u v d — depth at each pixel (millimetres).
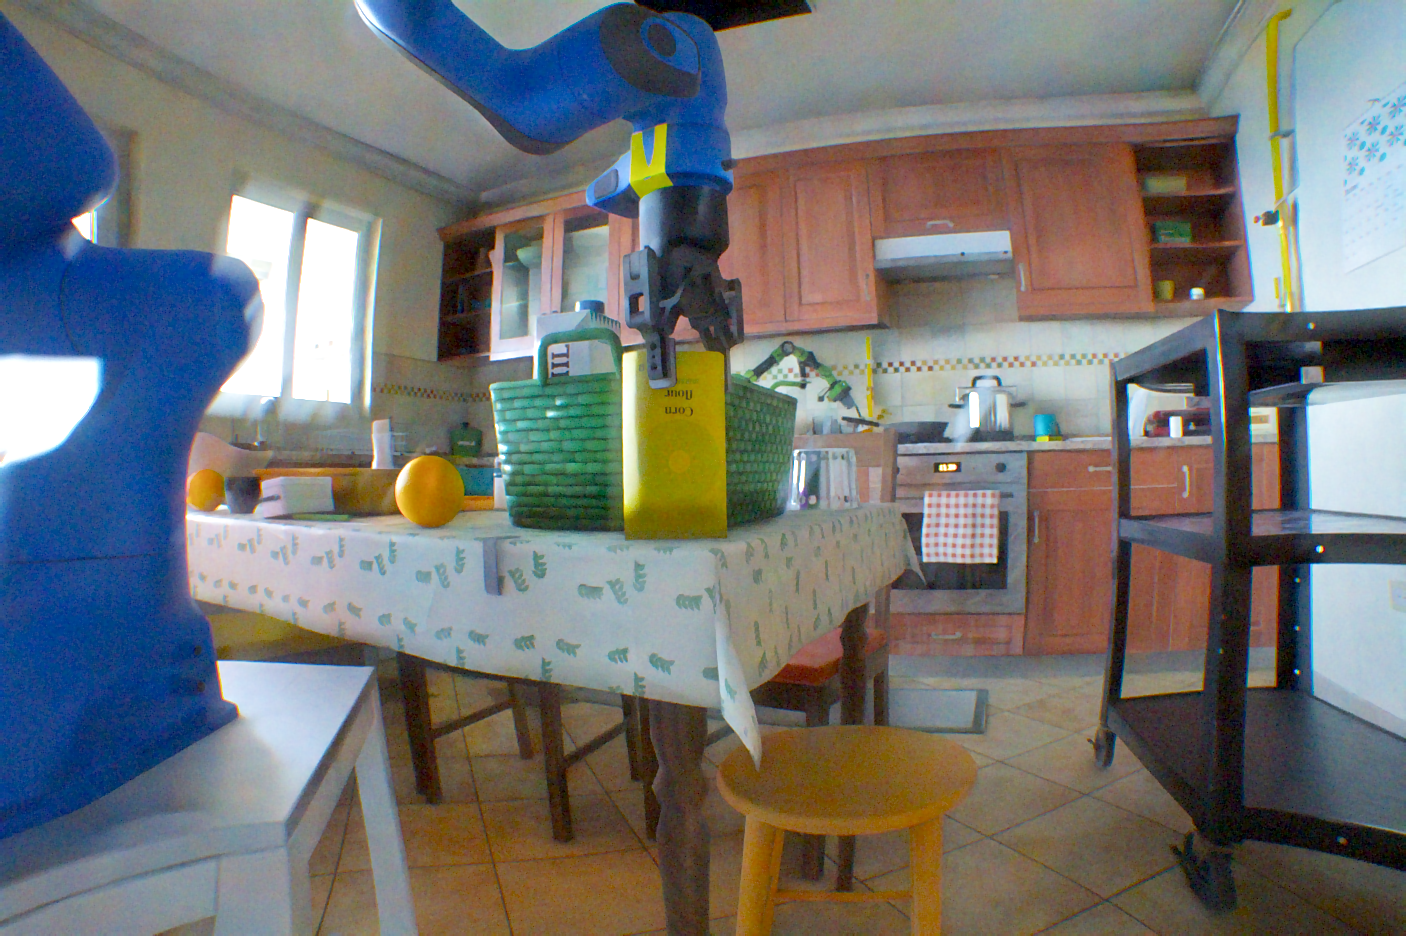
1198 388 1588
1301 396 1313
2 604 409
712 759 1999
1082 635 2491
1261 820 993
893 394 3371
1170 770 1170
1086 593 2494
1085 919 1027
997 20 2422
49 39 2182
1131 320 2944
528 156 3789
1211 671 1039
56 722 367
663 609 547
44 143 365
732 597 554
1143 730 1407
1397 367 1016
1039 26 2425
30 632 394
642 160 594
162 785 375
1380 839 965
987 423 2946
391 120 3128
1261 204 2316
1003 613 2622
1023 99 3051
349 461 2745
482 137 3480
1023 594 2568
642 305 3512
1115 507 1646
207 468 952
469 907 1122
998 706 2308
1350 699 1814
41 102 362
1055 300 2794
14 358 434
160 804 353
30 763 360
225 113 2634
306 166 3071
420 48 477
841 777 803
